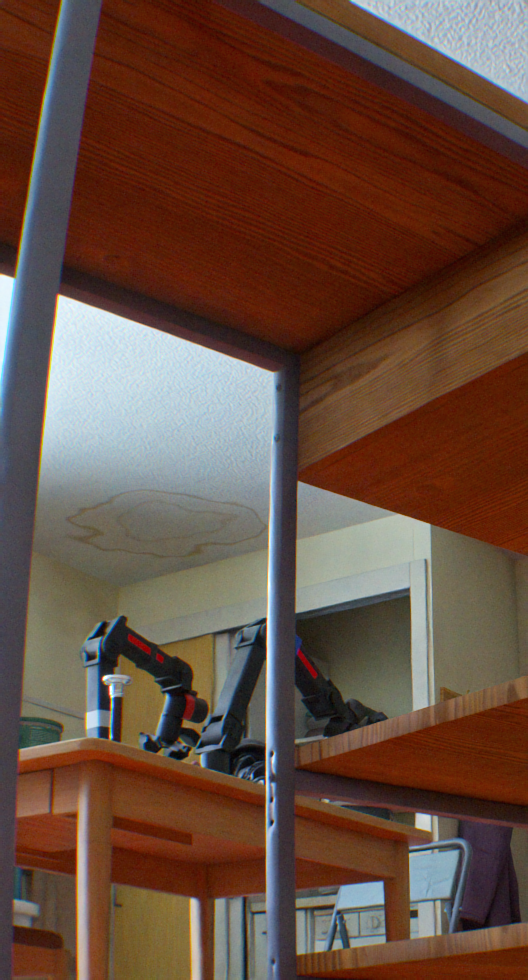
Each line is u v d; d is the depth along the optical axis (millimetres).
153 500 5496
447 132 1286
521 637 6187
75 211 1361
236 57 1163
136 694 6178
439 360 1481
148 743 3437
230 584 6073
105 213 1369
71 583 6104
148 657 3360
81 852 2509
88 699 3217
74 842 2916
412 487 1683
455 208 1406
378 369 1554
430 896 3872
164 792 2711
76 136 906
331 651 6638
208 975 3612
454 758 1503
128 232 1405
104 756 2533
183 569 6217
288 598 1568
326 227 1425
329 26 1121
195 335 1568
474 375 1435
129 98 1203
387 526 5762
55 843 2924
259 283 1518
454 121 1234
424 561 5614
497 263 1446
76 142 905
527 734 1418
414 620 5562
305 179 1343
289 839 1487
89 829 2513
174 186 1337
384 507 1736
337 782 1554
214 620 6042
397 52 1178
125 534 5804
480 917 5205
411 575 5624
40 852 3004
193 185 1338
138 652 3336
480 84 1252
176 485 5376
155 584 6284
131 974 5799
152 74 1174
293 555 1588
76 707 5998
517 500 1734
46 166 883
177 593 6206
